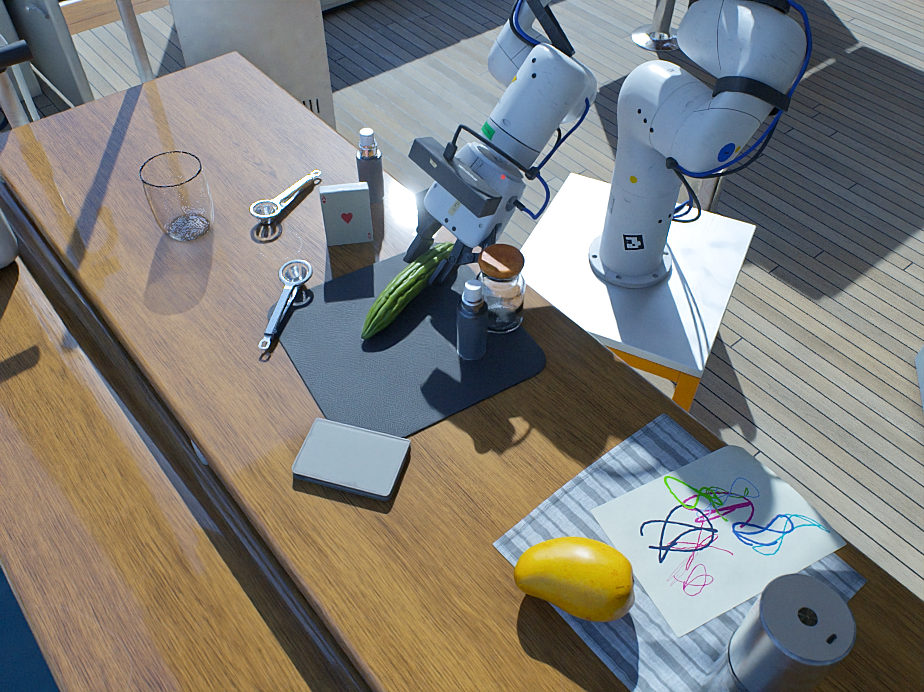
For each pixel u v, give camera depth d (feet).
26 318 3.525
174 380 3.049
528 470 2.797
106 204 3.747
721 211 8.212
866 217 8.171
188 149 4.045
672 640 2.400
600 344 3.195
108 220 3.671
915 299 7.387
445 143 8.963
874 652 2.385
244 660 2.545
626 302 3.810
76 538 2.822
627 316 3.749
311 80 7.886
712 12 3.056
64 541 2.814
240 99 4.358
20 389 3.262
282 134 4.141
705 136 3.056
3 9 8.768
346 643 2.394
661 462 2.821
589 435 2.898
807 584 1.894
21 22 9.042
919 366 6.760
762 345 6.988
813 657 1.780
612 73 10.003
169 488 2.960
